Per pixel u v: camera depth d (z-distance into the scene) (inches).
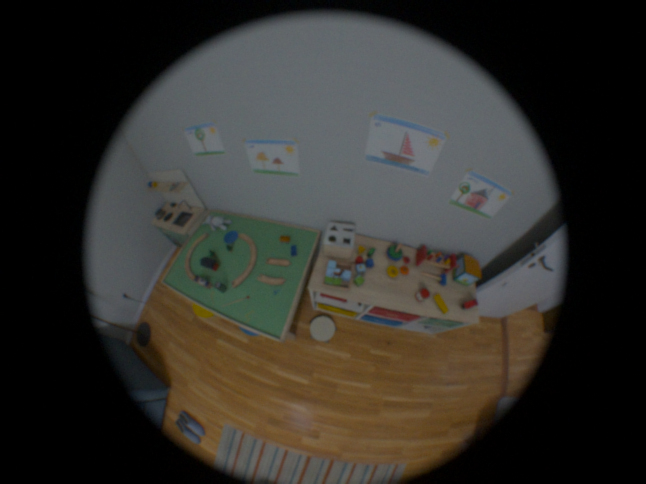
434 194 26.27
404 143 20.88
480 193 22.03
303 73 15.51
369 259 35.54
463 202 25.01
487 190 20.92
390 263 36.88
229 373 39.76
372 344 46.47
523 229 22.39
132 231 39.75
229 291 34.73
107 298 29.69
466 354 42.05
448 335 46.53
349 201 33.97
